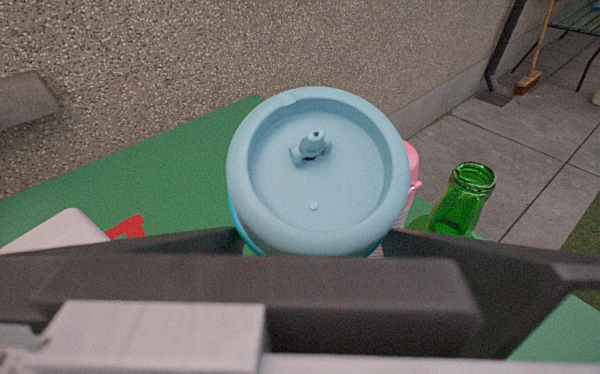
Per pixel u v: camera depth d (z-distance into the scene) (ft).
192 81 2.741
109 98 2.376
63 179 1.824
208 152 1.942
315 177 0.351
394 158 0.330
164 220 1.549
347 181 0.351
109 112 2.431
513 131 6.500
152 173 1.821
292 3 2.974
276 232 0.298
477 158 5.936
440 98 6.484
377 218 0.306
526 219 4.827
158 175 1.805
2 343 0.694
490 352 0.179
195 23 2.490
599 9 7.451
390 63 4.633
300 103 0.359
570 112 6.901
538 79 7.711
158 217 1.566
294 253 0.303
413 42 4.732
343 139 0.370
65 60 2.073
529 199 5.120
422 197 5.277
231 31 2.725
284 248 0.302
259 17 2.828
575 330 1.079
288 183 0.347
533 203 5.054
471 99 7.528
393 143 0.336
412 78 5.326
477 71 7.033
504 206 5.040
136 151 1.990
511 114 6.966
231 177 0.319
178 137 2.082
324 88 0.360
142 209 1.612
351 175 0.354
